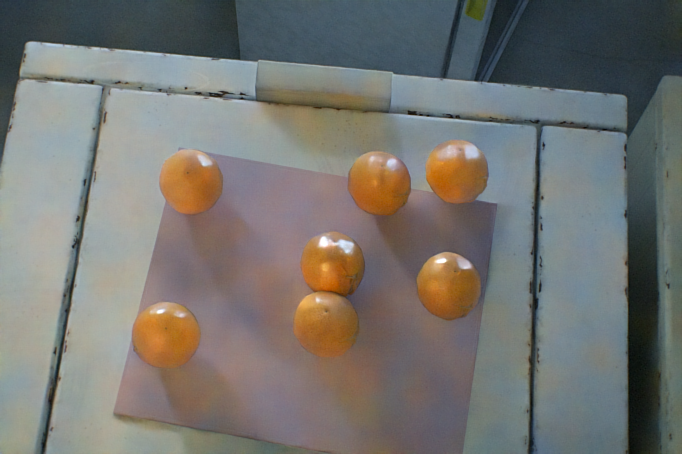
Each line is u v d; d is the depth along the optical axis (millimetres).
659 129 1390
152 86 1373
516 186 1336
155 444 1222
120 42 2427
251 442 1225
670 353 1277
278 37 2244
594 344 1277
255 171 1330
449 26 1936
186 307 1272
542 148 1360
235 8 2463
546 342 1277
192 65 1383
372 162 1267
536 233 1334
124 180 1325
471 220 1317
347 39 2128
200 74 1379
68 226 1308
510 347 1269
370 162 1267
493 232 1316
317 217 1313
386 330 1269
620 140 1365
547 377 1263
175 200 1264
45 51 1384
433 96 1378
